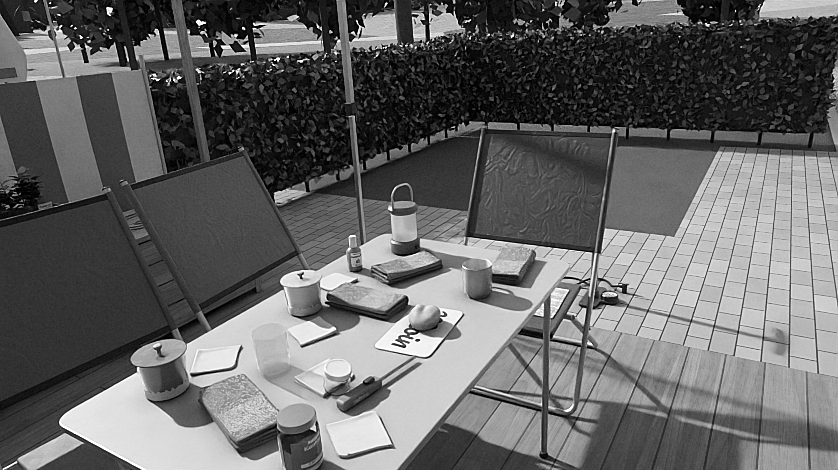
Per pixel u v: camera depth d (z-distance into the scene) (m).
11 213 2.518
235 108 4.270
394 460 1.011
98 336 1.669
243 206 2.234
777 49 5.675
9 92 2.787
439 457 2.011
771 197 4.488
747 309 2.864
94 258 1.723
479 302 1.558
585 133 2.295
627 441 2.034
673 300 2.996
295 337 1.426
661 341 2.633
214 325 3.021
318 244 4.071
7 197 2.441
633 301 3.010
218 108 4.111
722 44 5.852
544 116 7.091
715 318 2.799
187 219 2.020
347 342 1.399
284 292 1.540
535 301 1.546
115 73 3.215
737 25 5.734
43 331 1.580
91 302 1.682
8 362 1.507
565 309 2.045
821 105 5.596
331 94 5.103
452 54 6.952
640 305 2.965
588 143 2.285
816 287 3.042
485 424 2.162
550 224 2.304
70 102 3.037
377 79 5.676
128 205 3.381
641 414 2.165
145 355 1.212
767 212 4.172
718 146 6.212
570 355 2.567
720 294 3.029
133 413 1.181
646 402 2.230
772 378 2.328
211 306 3.093
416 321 1.409
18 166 2.868
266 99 4.508
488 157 2.465
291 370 1.298
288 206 4.995
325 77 5.116
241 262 2.135
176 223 1.981
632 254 3.591
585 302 2.995
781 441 1.991
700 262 3.422
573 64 6.704
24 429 2.289
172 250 1.933
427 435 1.071
